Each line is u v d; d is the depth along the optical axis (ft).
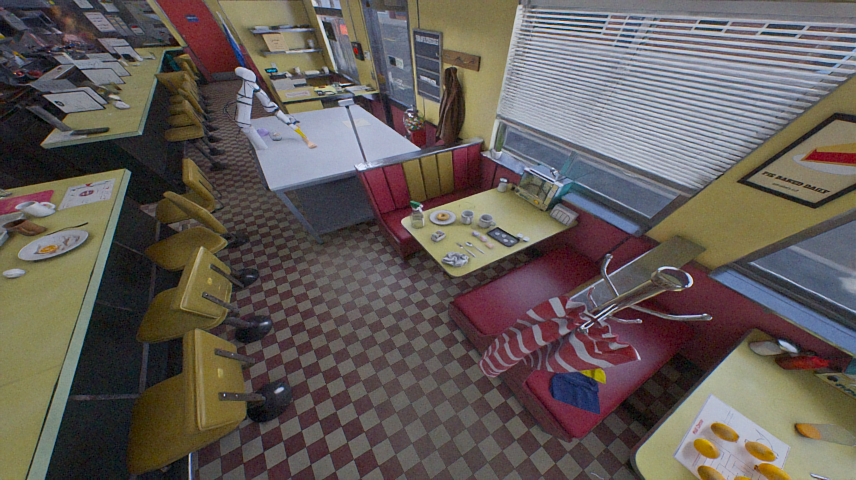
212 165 11.522
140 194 9.374
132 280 5.521
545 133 5.242
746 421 3.071
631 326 4.833
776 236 3.261
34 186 5.688
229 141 13.862
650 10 3.234
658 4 3.020
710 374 3.452
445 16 5.715
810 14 2.304
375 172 5.988
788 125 2.836
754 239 3.452
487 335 4.352
